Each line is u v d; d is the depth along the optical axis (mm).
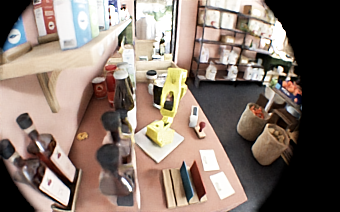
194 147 492
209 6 1966
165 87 478
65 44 175
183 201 316
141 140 509
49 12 278
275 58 2462
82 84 652
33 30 271
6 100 203
